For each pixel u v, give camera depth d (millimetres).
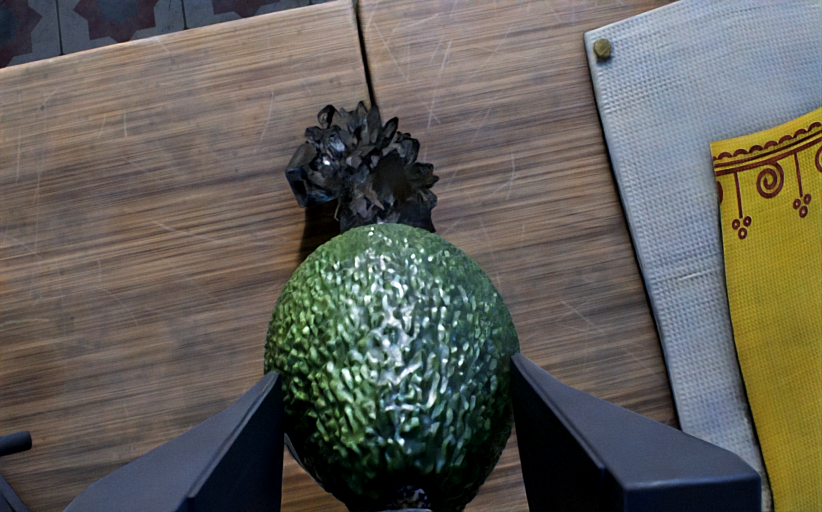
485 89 314
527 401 164
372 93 315
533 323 300
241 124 309
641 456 117
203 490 121
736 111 307
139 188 305
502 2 319
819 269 293
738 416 289
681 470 111
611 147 305
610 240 306
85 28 1197
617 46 310
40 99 309
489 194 307
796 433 283
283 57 314
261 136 309
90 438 290
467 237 305
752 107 307
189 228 303
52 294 298
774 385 286
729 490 108
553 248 305
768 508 283
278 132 309
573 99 314
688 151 304
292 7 1209
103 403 292
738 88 309
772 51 313
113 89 311
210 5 1207
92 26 1198
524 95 314
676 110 307
